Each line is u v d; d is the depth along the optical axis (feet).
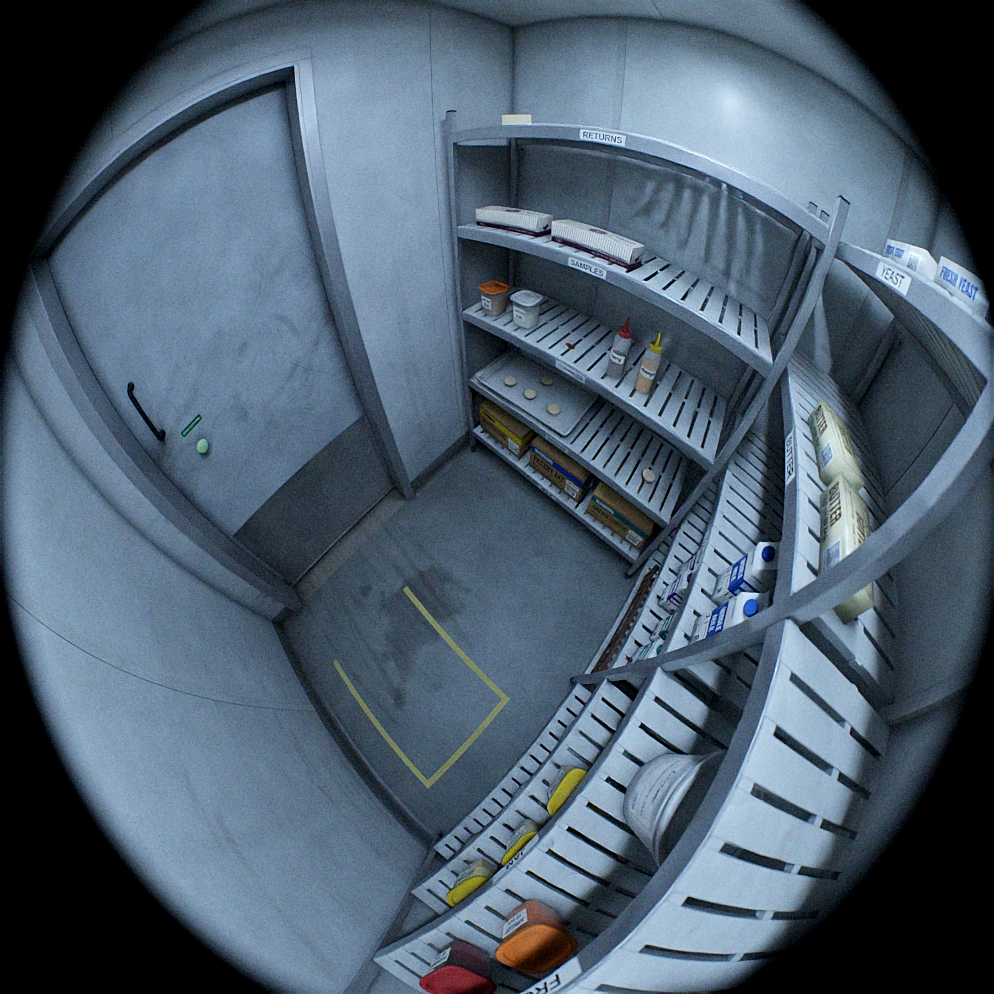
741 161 1.523
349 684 4.039
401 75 1.576
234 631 2.768
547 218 2.900
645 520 4.522
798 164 0.989
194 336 1.854
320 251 2.498
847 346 1.603
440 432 5.944
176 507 2.051
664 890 0.278
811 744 0.387
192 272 1.493
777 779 0.373
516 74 2.293
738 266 2.368
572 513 5.357
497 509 6.050
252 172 1.437
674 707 1.515
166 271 1.199
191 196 1.011
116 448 1.114
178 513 2.076
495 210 3.063
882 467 1.115
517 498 6.195
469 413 5.999
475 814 2.591
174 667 1.246
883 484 1.062
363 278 3.035
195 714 1.161
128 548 1.260
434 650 4.514
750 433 3.005
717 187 1.861
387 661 4.347
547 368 5.521
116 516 1.182
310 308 3.018
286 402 3.370
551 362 3.736
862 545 0.424
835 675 0.499
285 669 3.480
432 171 2.781
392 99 1.757
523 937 0.456
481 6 1.078
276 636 3.941
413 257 3.414
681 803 0.733
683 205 2.421
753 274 2.269
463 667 4.374
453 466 6.639
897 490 0.837
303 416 3.712
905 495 0.715
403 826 2.525
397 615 4.816
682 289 2.339
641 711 1.536
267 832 0.878
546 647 4.566
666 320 3.578
